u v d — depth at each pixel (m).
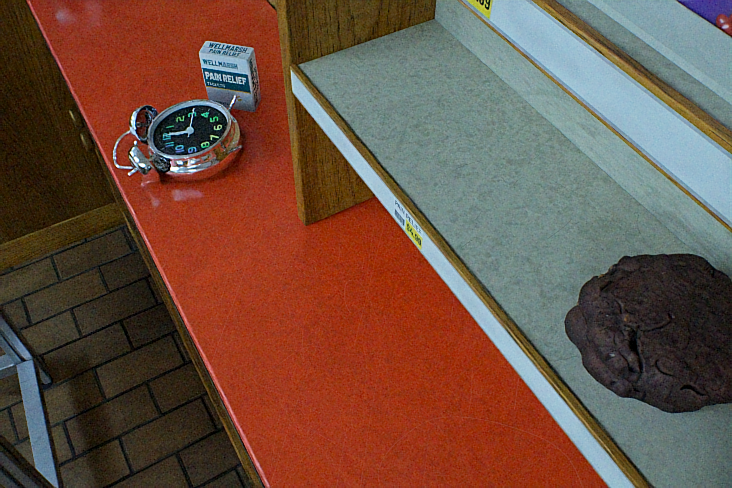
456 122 0.578
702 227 0.479
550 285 0.473
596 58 0.281
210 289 0.744
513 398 0.669
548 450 0.637
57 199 1.797
